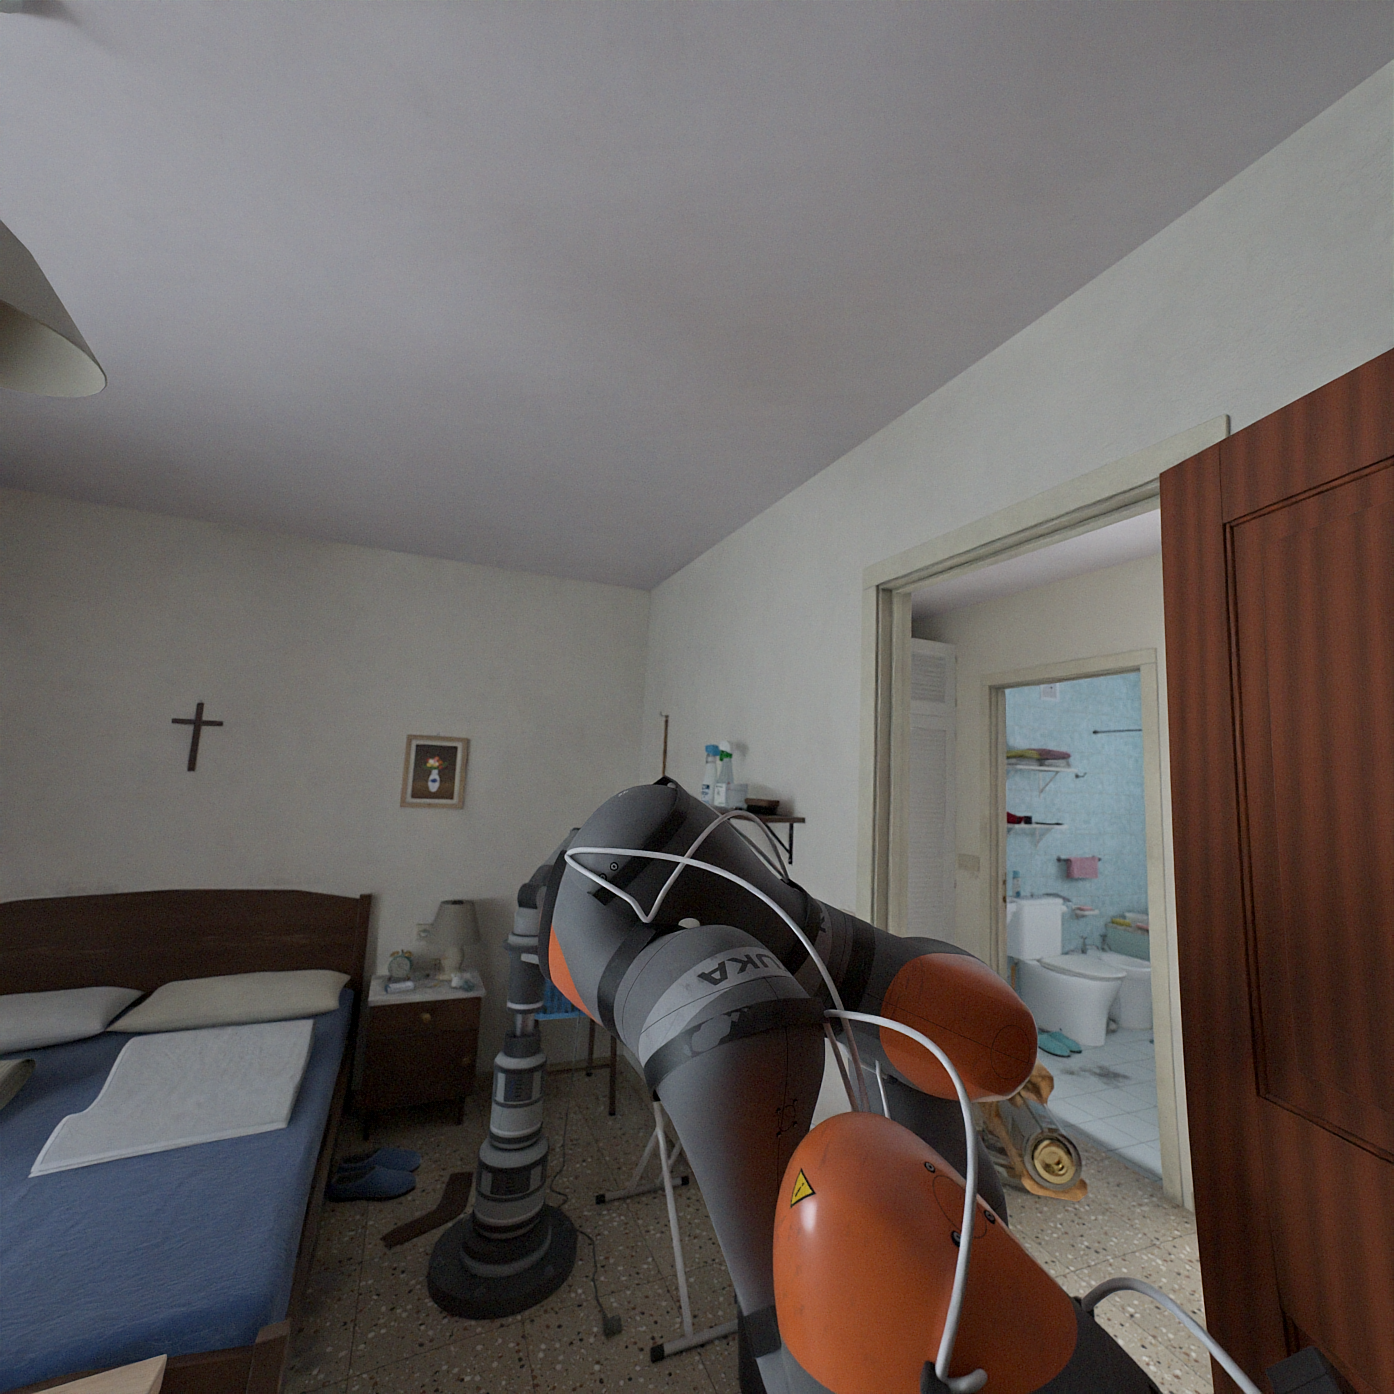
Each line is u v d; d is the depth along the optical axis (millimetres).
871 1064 816
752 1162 464
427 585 3265
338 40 975
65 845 2648
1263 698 935
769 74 979
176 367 1784
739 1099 463
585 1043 3367
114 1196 1534
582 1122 2881
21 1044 2209
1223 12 905
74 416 2081
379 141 1114
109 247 1391
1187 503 1066
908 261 1304
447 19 937
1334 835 833
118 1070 1971
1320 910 844
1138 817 5210
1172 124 1037
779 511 2443
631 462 2202
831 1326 346
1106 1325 1955
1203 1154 978
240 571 2957
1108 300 1298
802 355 1607
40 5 980
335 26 958
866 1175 375
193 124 1116
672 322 1510
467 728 3279
